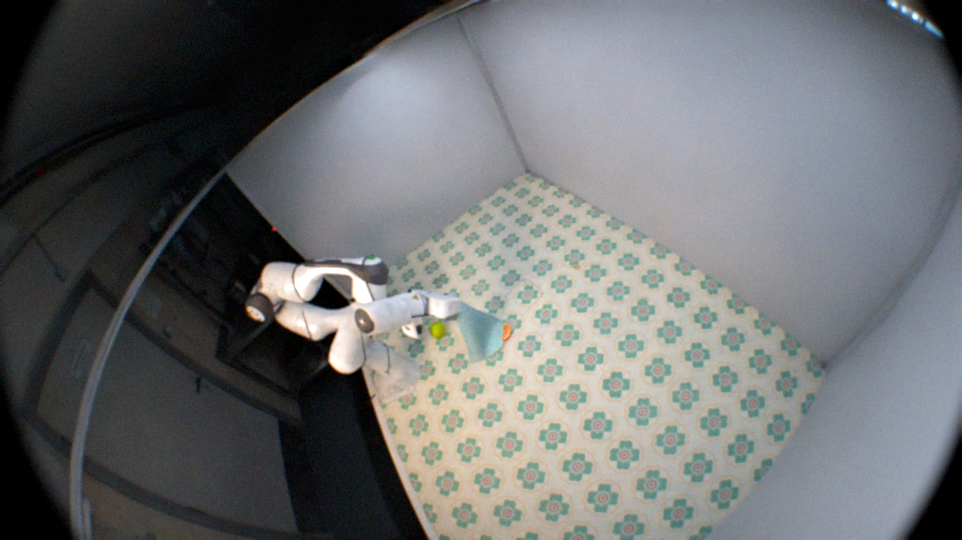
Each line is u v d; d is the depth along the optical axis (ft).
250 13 6.740
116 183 3.668
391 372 3.537
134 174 4.502
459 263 5.024
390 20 14.421
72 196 1.956
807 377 1.867
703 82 1.814
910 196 0.550
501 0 3.009
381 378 3.623
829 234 1.405
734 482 1.690
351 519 4.670
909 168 0.498
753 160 1.828
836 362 1.594
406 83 4.181
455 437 3.130
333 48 15.464
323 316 3.060
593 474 2.363
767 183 1.811
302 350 6.890
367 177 4.647
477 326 3.529
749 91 1.496
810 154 1.294
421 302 2.765
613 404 2.758
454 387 3.580
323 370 7.180
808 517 0.529
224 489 3.075
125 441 1.703
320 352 7.459
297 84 15.487
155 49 3.473
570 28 2.581
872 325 1.099
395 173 4.852
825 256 1.514
